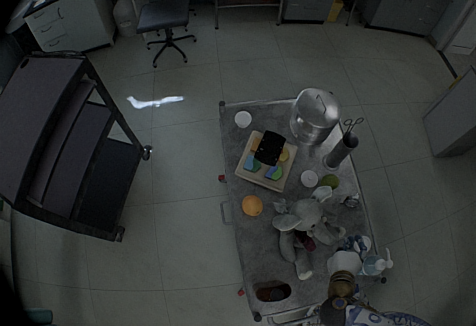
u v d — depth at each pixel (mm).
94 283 1333
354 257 526
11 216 1385
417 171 1903
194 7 2547
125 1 1940
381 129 2040
